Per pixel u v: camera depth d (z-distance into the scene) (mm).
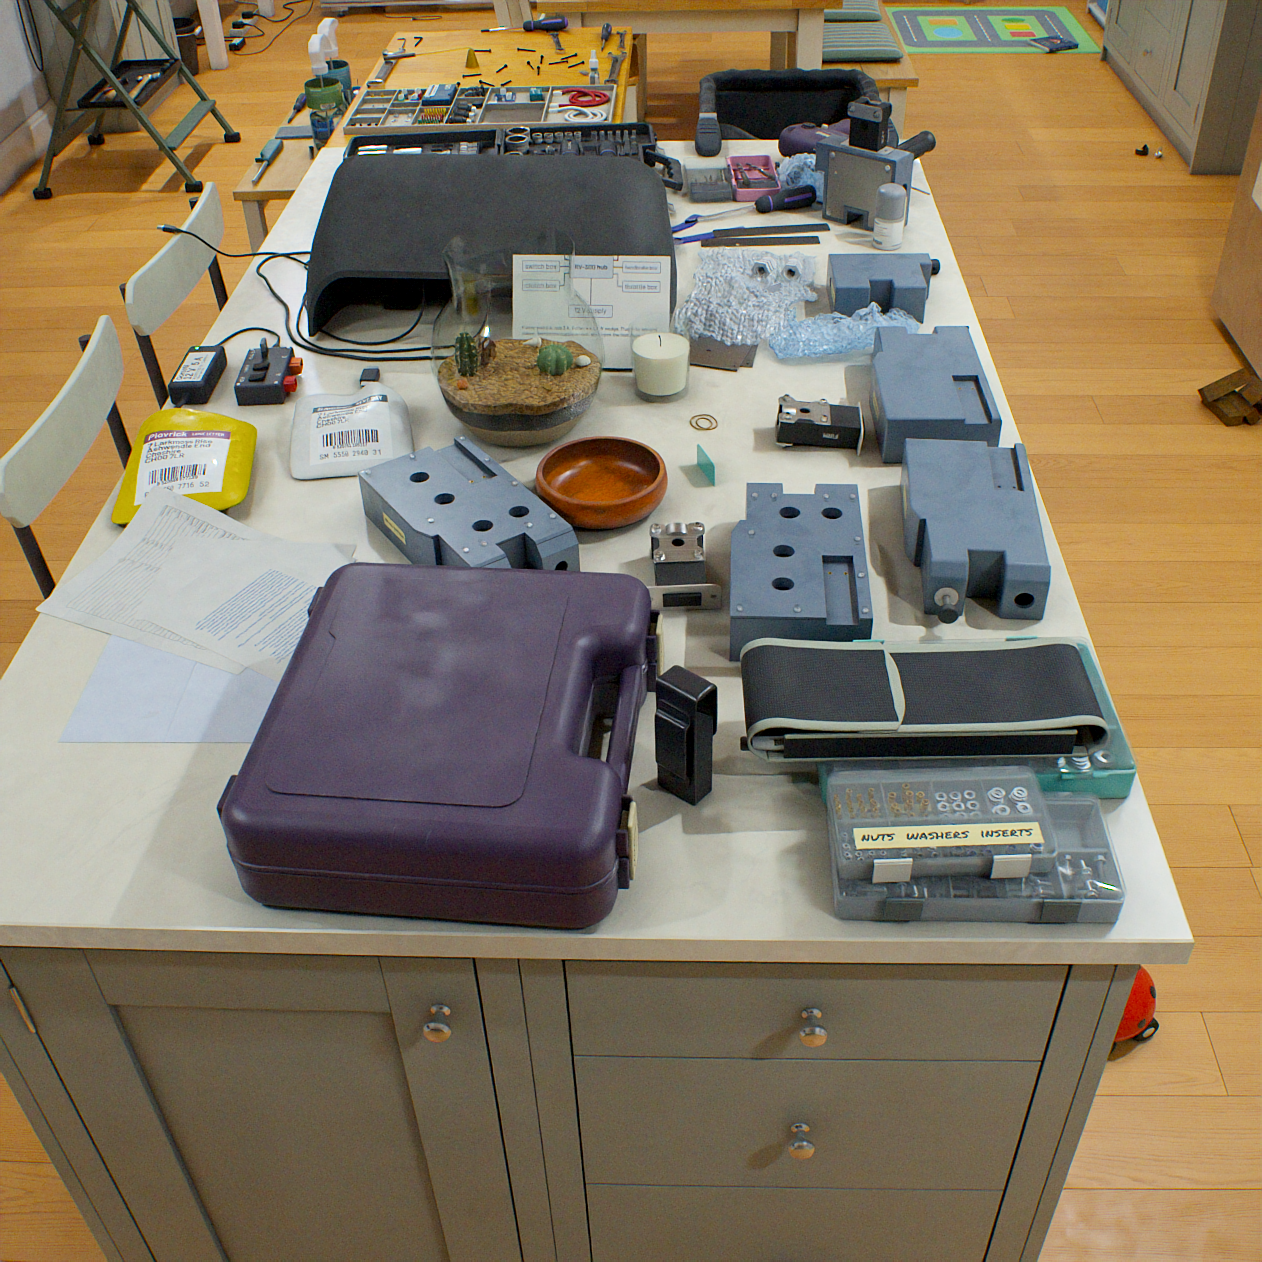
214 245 2271
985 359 1864
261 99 5747
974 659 1260
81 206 4865
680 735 1176
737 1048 1258
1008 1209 1422
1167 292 4072
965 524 1449
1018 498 1485
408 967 1202
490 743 1142
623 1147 1372
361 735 1154
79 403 1764
